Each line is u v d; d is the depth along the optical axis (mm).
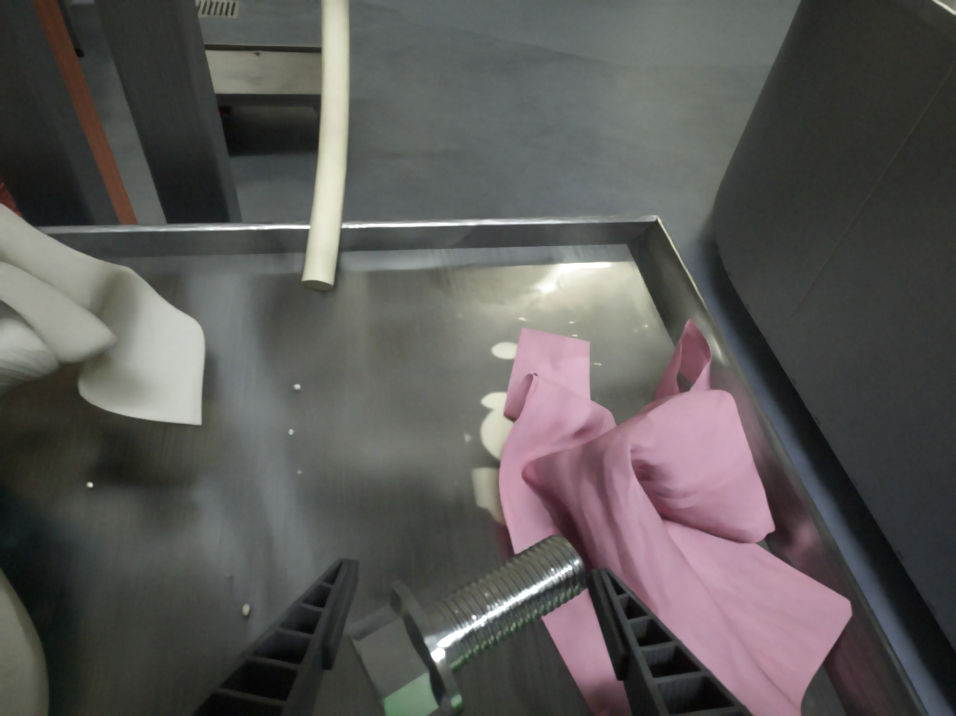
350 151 2203
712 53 3029
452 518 412
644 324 544
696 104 2668
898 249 1165
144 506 398
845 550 1364
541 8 3207
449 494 423
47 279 335
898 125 1150
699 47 3062
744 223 1637
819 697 362
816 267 1375
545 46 2913
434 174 2157
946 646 1246
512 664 358
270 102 2094
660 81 2781
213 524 395
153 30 467
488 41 2893
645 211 2124
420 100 2481
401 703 134
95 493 401
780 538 416
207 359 477
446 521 410
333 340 500
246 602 366
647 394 494
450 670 133
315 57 2313
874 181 1209
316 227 517
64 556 374
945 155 1062
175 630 353
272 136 2221
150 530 389
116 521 390
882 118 1183
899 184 1154
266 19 2837
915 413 1148
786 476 428
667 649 128
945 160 1062
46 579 365
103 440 425
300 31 2788
